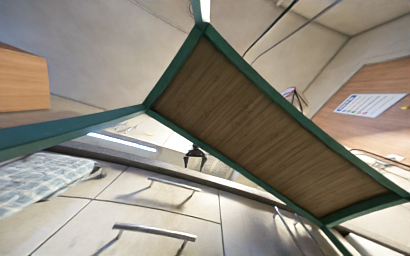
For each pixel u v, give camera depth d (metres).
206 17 0.269
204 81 0.368
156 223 0.368
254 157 0.476
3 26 1.716
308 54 1.794
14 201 0.294
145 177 0.486
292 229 0.535
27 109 1.451
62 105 1.774
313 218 0.560
